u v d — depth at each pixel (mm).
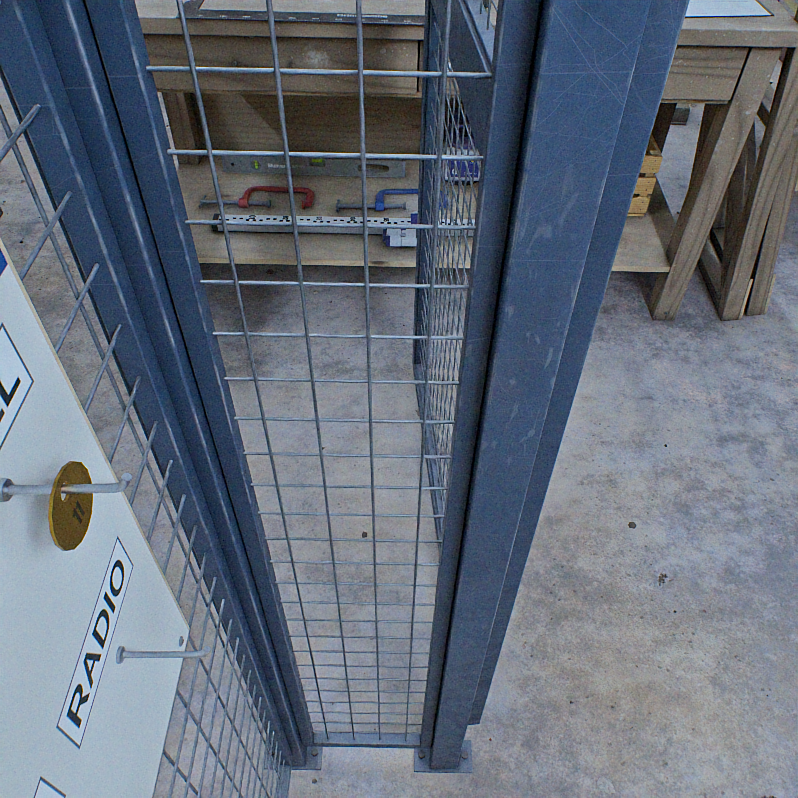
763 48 1596
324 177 2347
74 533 303
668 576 1621
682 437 1893
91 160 413
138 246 458
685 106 2987
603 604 1573
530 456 617
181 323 527
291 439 1869
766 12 1600
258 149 2443
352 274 2329
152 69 398
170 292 506
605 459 1840
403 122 2364
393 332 2148
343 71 398
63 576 349
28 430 313
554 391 652
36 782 327
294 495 1752
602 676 1467
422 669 1471
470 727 1397
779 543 1682
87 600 377
